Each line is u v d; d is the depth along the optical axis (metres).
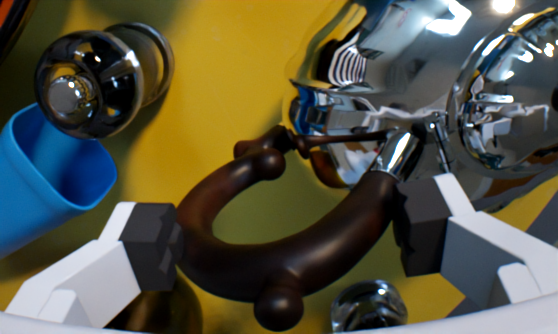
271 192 0.237
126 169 0.248
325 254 0.083
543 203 0.213
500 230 0.065
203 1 0.242
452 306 0.220
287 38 0.236
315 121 0.140
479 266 0.066
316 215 0.233
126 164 0.248
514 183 0.110
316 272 0.081
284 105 0.164
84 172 0.248
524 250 0.057
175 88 0.244
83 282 0.081
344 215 0.090
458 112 0.107
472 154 0.104
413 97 0.116
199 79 0.242
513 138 0.093
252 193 0.238
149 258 0.090
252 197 0.238
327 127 0.135
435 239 0.076
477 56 0.106
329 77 0.138
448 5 0.118
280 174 0.157
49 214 0.193
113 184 0.228
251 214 0.238
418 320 0.223
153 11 0.246
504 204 0.120
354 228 0.087
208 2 0.242
